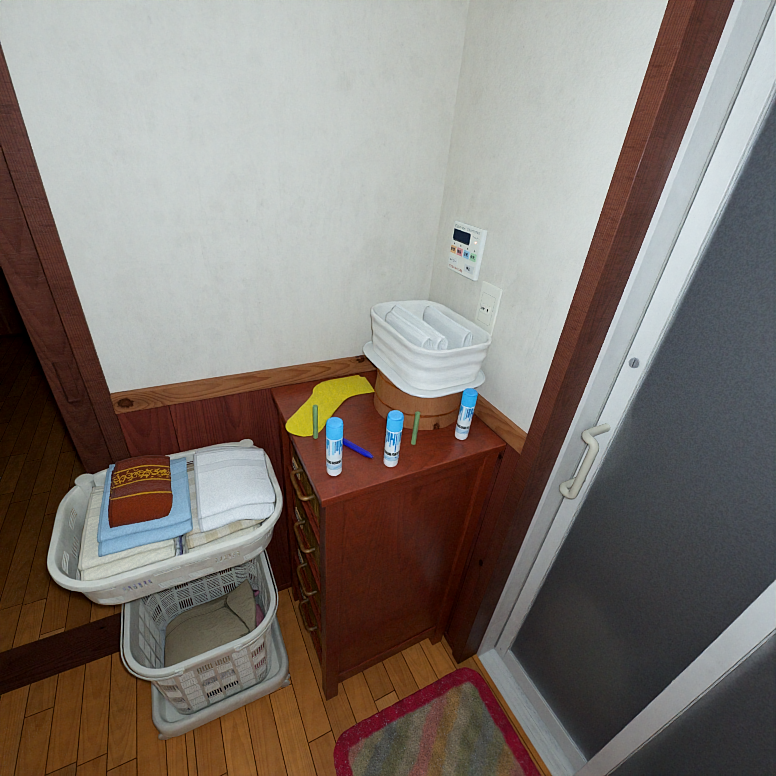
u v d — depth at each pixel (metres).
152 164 0.734
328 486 0.780
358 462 0.846
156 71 0.671
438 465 0.862
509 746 1.185
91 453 0.997
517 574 1.161
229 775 1.082
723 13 0.510
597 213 0.671
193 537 0.841
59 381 0.883
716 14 0.506
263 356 1.034
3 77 0.587
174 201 0.779
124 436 0.962
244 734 1.164
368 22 0.773
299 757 1.131
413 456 0.877
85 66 0.629
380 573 1.027
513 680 1.351
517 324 0.882
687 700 0.773
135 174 0.729
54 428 2.231
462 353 0.860
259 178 0.826
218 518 0.835
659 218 0.643
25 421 2.258
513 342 0.902
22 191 0.662
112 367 0.879
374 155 0.908
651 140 0.565
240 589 1.297
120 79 0.656
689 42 0.509
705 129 0.588
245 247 0.882
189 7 0.649
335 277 1.015
